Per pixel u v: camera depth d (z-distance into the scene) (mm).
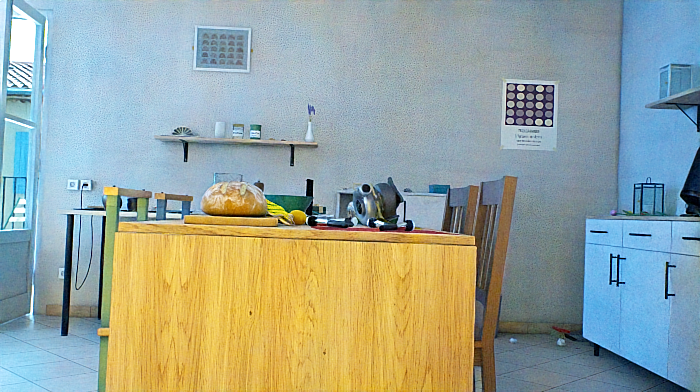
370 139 4845
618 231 3696
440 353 1691
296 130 4835
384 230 1839
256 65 4840
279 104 4837
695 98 3636
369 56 4860
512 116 4871
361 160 4840
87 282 4775
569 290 4850
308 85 4845
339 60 4855
